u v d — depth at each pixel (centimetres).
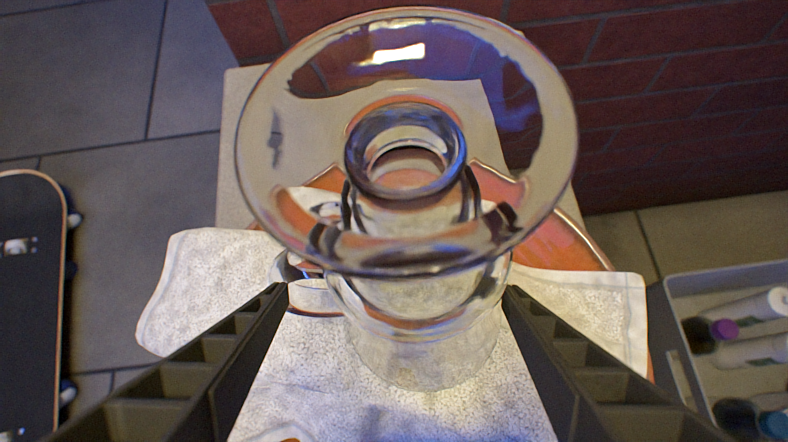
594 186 84.8
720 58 53.2
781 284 89.7
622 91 57.3
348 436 22.9
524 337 12.2
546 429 21.1
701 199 98.5
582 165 75.9
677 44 50.1
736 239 95.4
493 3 41.9
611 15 44.9
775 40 51.2
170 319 24.6
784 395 73.5
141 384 9.0
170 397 9.7
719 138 72.5
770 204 98.2
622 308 25.4
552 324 12.2
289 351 21.3
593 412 8.1
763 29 49.2
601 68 52.6
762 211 97.6
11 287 92.6
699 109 63.5
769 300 68.7
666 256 94.8
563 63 51.0
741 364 77.1
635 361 24.1
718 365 82.9
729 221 97.1
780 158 82.7
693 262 93.9
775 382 82.5
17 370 86.0
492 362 22.7
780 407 69.2
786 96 62.8
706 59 53.1
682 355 66.1
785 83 59.7
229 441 23.8
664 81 56.3
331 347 21.6
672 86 57.5
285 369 21.1
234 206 38.2
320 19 41.3
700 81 57.2
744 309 74.0
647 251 95.5
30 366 86.8
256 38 42.5
